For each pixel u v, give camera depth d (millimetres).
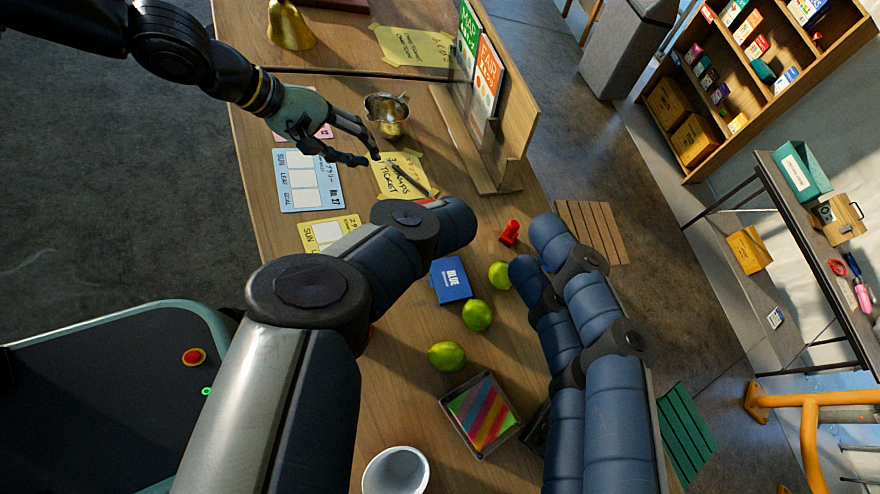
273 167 488
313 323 50
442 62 744
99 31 203
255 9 555
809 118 1867
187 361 634
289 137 387
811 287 2184
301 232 479
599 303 87
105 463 523
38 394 500
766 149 2142
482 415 480
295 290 51
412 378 492
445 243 90
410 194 591
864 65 1563
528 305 116
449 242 91
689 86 2317
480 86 601
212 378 654
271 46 549
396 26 714
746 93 2008
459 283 564
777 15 1706
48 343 528
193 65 258
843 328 1498
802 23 1499
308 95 362
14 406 479
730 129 2011
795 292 2290
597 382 73
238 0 543
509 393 558
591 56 2082
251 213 454
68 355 539
